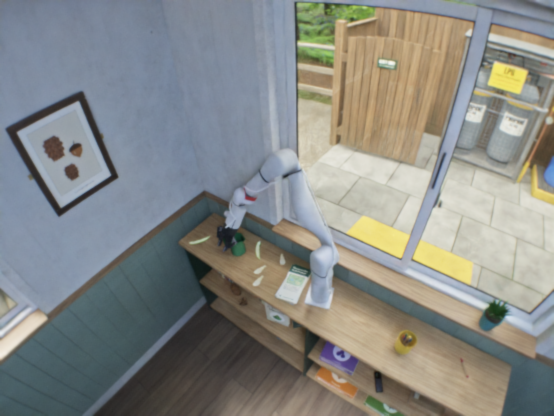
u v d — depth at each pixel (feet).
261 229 5.433
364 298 4.493
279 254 5.236
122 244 4.724
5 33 2.259
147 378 6.032
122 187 4.339
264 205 4.950
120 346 5.452
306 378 5.995
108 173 3.998
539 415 3.637
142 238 5.030
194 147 5.229
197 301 7.184
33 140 2.953
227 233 4.707
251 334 6.585
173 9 3.532
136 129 4.157
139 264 5.182
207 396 5.763
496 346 3.497
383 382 4.666
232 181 5.116
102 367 5.198
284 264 5.069
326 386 5.641
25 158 2.933
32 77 2.699
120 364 5.613
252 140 4.181
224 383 5.972
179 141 4.933
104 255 4.487
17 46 2.421
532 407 3.652
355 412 5.398
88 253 4.217
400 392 4.508
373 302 4.429
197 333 6.867
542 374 3.207
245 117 3.987
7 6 2.149
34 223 3.341
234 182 5.097
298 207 3.692
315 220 3.718
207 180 5.629
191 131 4.988
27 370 3.769
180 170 5.210
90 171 3.748
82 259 4.157
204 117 4.537
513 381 3.633
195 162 5.439
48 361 4.085
